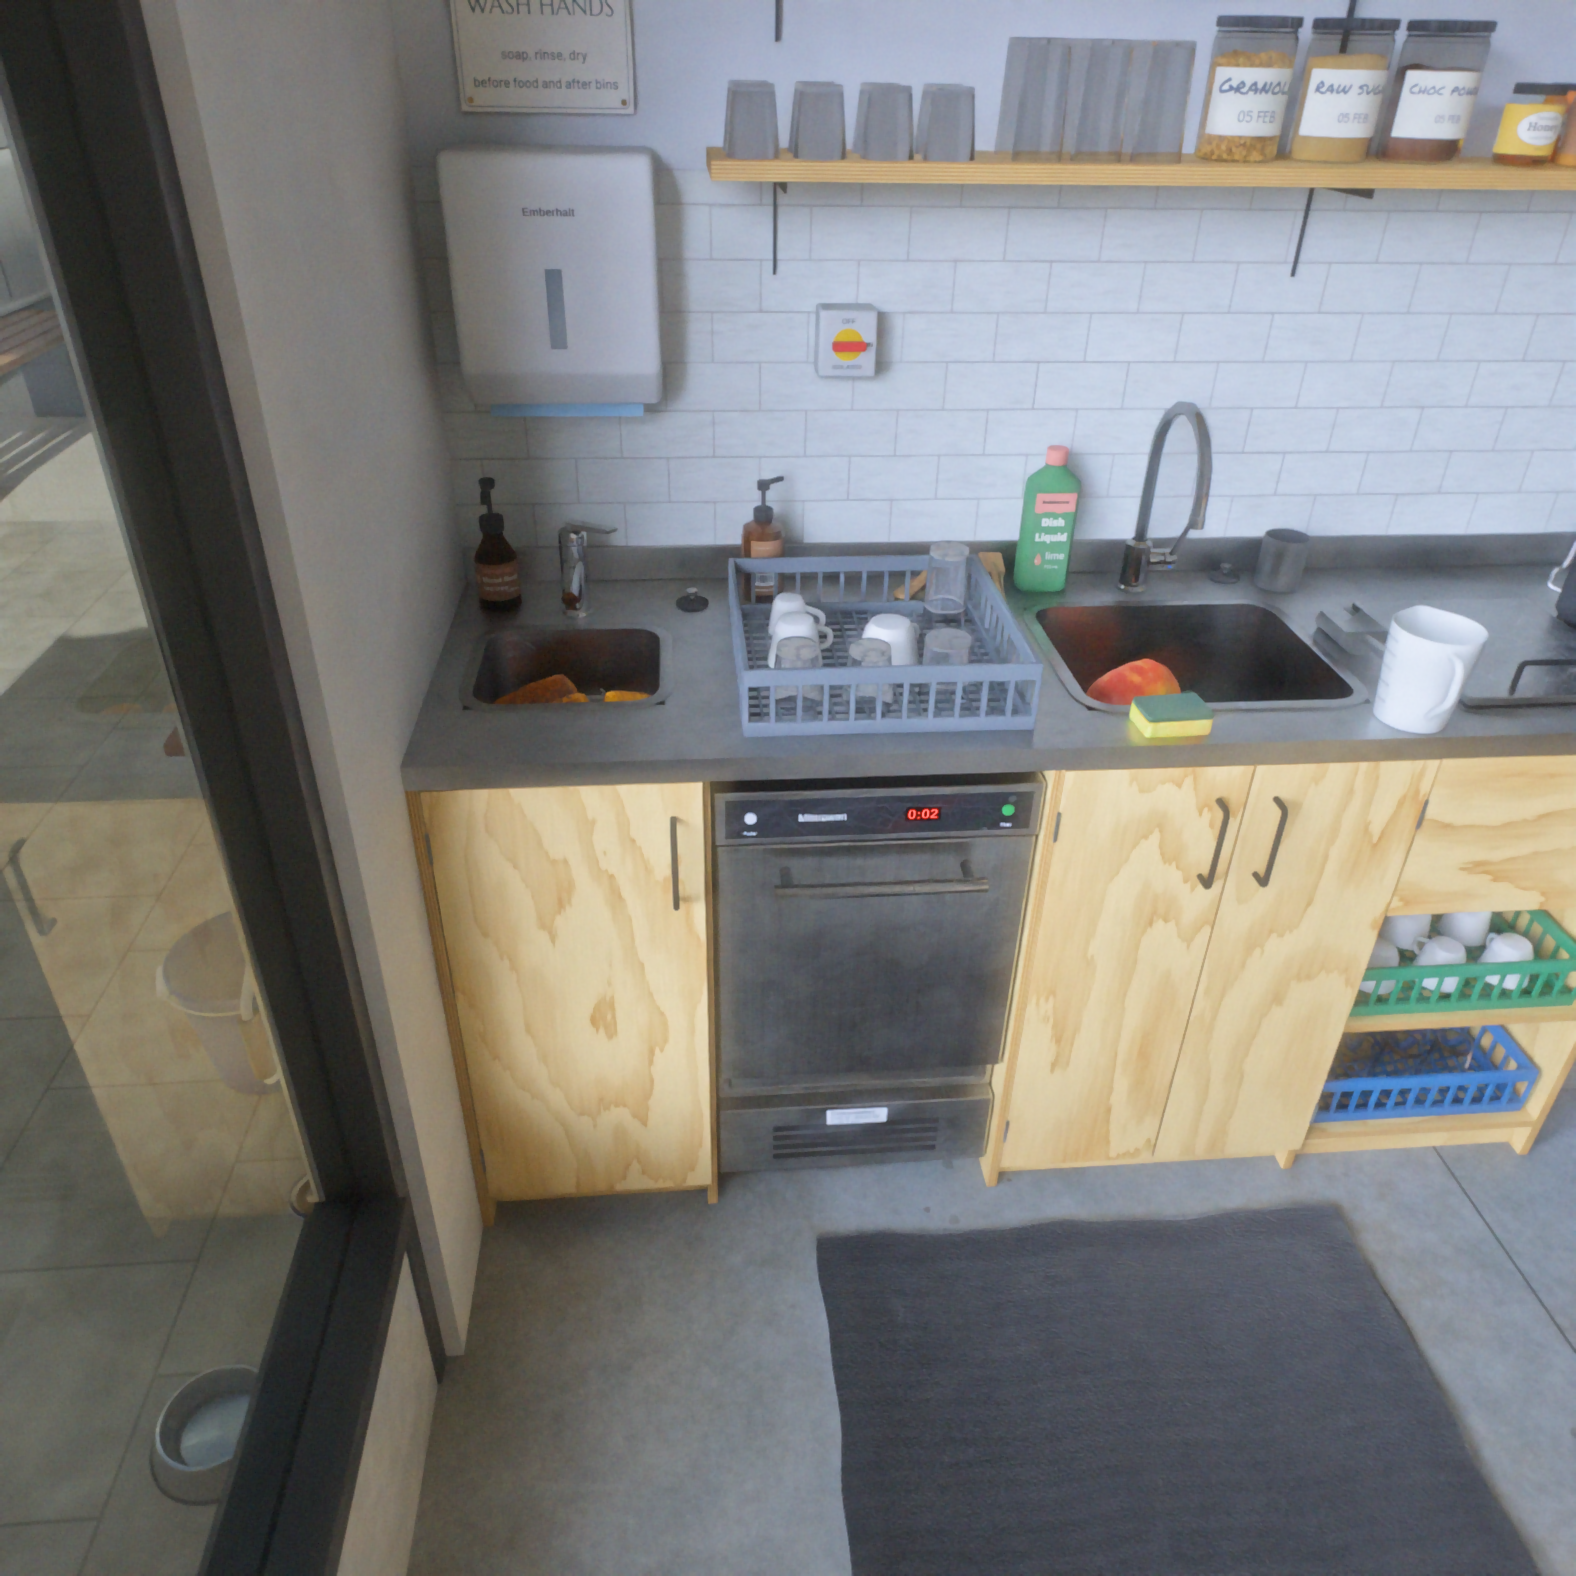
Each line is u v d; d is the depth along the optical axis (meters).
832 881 1.711
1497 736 1.645
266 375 1.069
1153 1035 1.898
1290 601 2.028
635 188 1.624
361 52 1.442
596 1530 1.599
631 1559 1.569
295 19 1.187
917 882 1.659
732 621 1.819
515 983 1.726
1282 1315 1.881
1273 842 1.669
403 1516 1.543
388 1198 1.540
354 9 1.416
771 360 1.886
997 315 1.880
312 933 1.309
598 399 1.800
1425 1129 2.109
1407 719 1.636
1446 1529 1.614
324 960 1.330
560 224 1.640
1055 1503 1.633
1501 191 1.847
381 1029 1.450
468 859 1.605
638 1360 1.804
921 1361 1.805
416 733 1.596
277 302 1.105
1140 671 1.853
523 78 1.651
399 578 1.552
